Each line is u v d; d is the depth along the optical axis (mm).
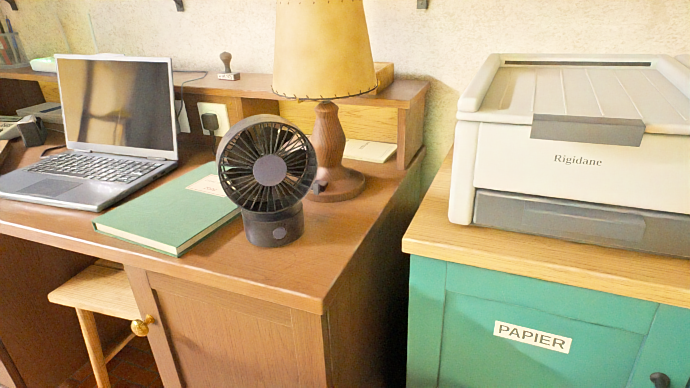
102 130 1033
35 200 841
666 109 522
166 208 764
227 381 787
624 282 519
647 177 505
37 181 910
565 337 603
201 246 689
